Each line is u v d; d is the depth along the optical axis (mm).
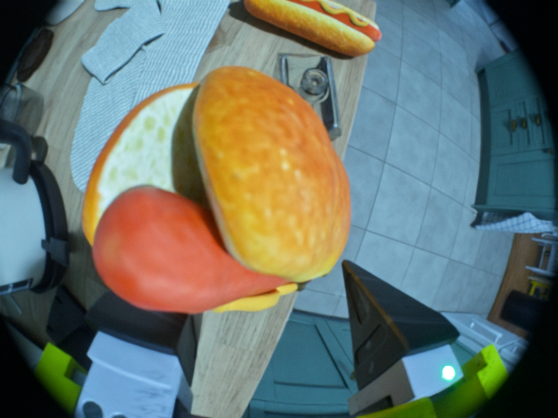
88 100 184
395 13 1169
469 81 1248
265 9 172
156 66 191
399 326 55
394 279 1203
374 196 1173
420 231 1210
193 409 209
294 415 378
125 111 187
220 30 199
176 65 193
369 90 1156
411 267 1213
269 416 362
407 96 1182
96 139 187
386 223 1185
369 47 177
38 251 144
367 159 1163
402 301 69
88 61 170
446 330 50
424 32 1196
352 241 1168
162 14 185
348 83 214
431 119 1203
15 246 110
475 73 1260
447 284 1255
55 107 181
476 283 1298
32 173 158
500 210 985
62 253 152
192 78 197
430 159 1206
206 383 209
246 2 170
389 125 1172
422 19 1195
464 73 1242
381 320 62
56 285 183
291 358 639
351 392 486
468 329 894
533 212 681
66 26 171
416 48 1188
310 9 163
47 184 166
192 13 190
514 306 1175
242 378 213
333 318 1174
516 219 814
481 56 1279
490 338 716
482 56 1281
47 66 173
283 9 167
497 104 1015
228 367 211
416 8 1190
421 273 1223
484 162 1218
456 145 1230
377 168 1170
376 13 1153
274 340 214
